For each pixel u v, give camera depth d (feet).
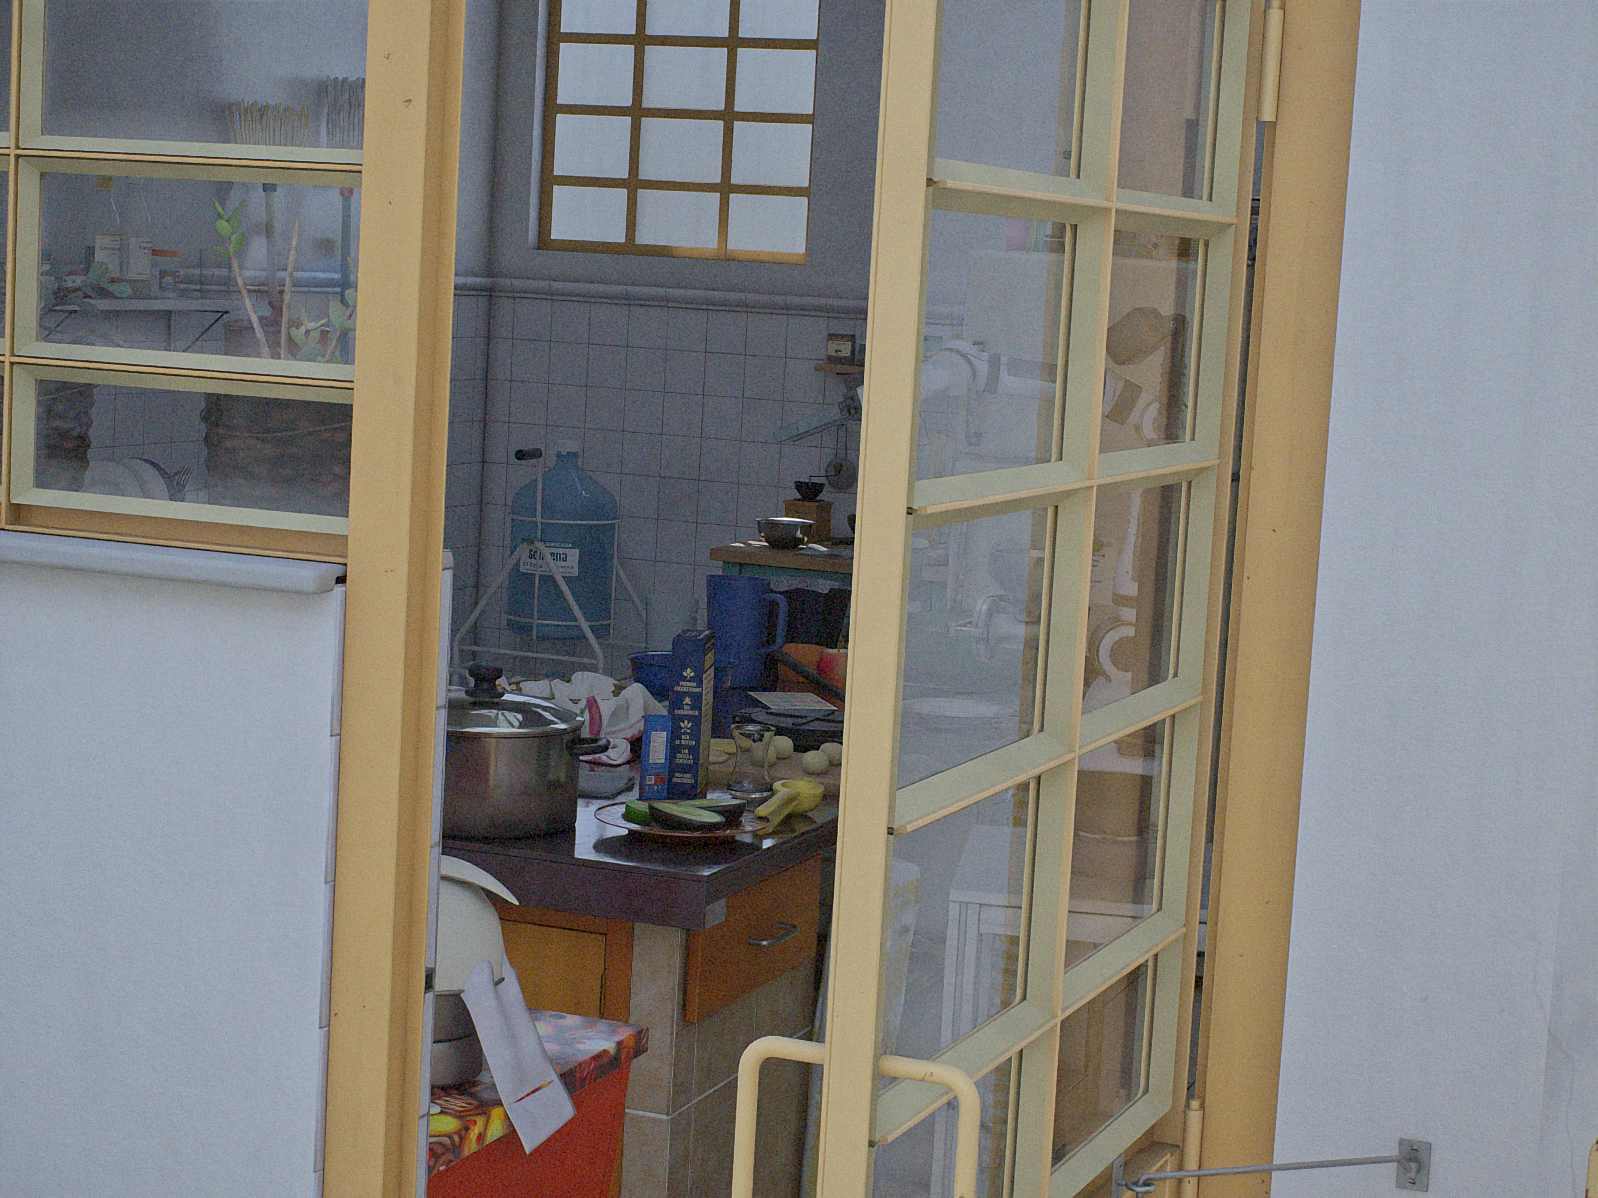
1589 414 5.930
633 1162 11.771
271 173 7.109
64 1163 7.479
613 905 11.438
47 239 19.449
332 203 22.873
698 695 12.886
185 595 7.206
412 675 7.089
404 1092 7.250
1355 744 6.156
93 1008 7.407
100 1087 7.420
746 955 12.167
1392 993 6.174
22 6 7.310
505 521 25.622
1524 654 6.017
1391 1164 6.207
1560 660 5.993
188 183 20.959
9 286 7.370
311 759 7.121
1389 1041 6.185
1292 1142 6.278
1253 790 6.342
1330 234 6.180
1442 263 6.007
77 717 7.348
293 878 7.168
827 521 24.162
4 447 7.417
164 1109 7.358
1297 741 6.298
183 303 19.981
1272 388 6.251
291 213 22.314
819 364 23.999
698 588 25.034
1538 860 6.043
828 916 14.904
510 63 25.252
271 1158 7.260
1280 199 6.210
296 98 22.228
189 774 7.247
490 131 25.256
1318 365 6.213
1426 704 6.096
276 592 7.115
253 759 7.179
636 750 13.995
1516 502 5.996
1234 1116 6.420
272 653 7.134
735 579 16.430
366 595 7.059
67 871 7.399
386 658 7.054
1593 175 5.887
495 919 8.520
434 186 6.965
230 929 7.244
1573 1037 6.050
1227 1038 6.410
